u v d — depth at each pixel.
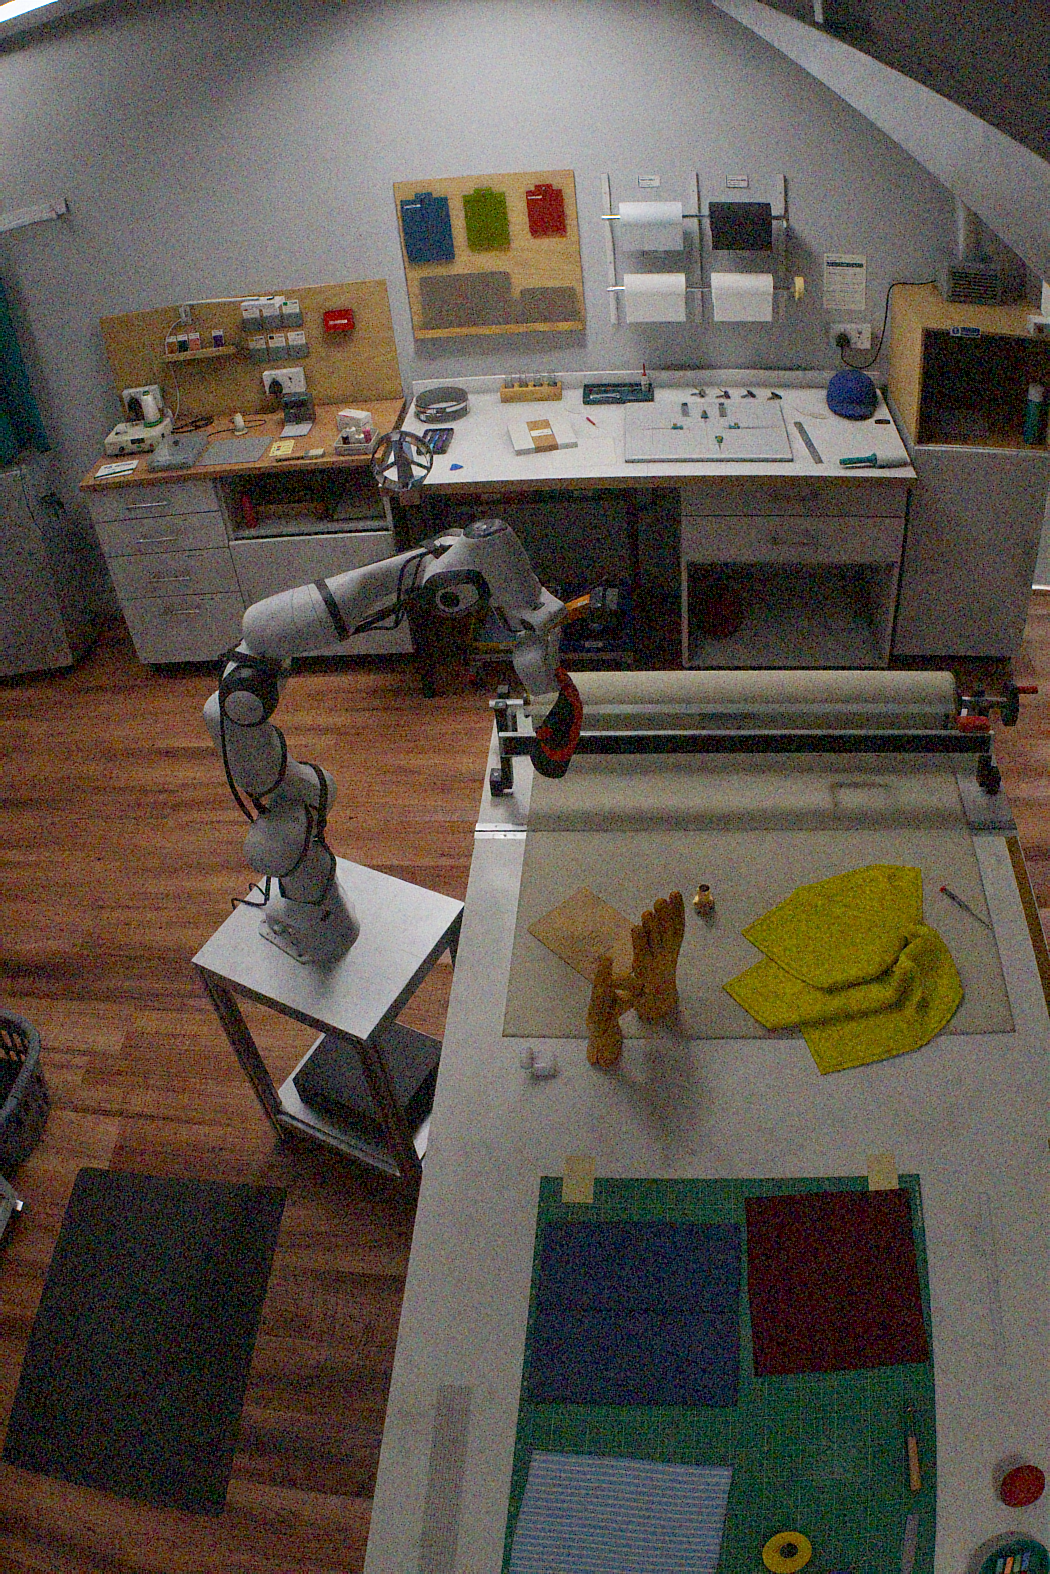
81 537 4.579
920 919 2.052
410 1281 1.668
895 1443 1.389
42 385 4.081
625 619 4.239
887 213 3.375
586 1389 1.513
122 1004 3.284
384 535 3.909
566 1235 1.700
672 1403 1.484
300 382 3.964
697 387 3.887
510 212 3.523
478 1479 1.427
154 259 3.707
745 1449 1.419
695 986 2.026
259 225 3.610
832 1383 1.475
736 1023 1.959
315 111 3.299
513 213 3.525
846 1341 1.519
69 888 3.654
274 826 2.124
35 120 3.274
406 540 3.732
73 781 4.050
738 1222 1.687
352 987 2.326
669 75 3.129
